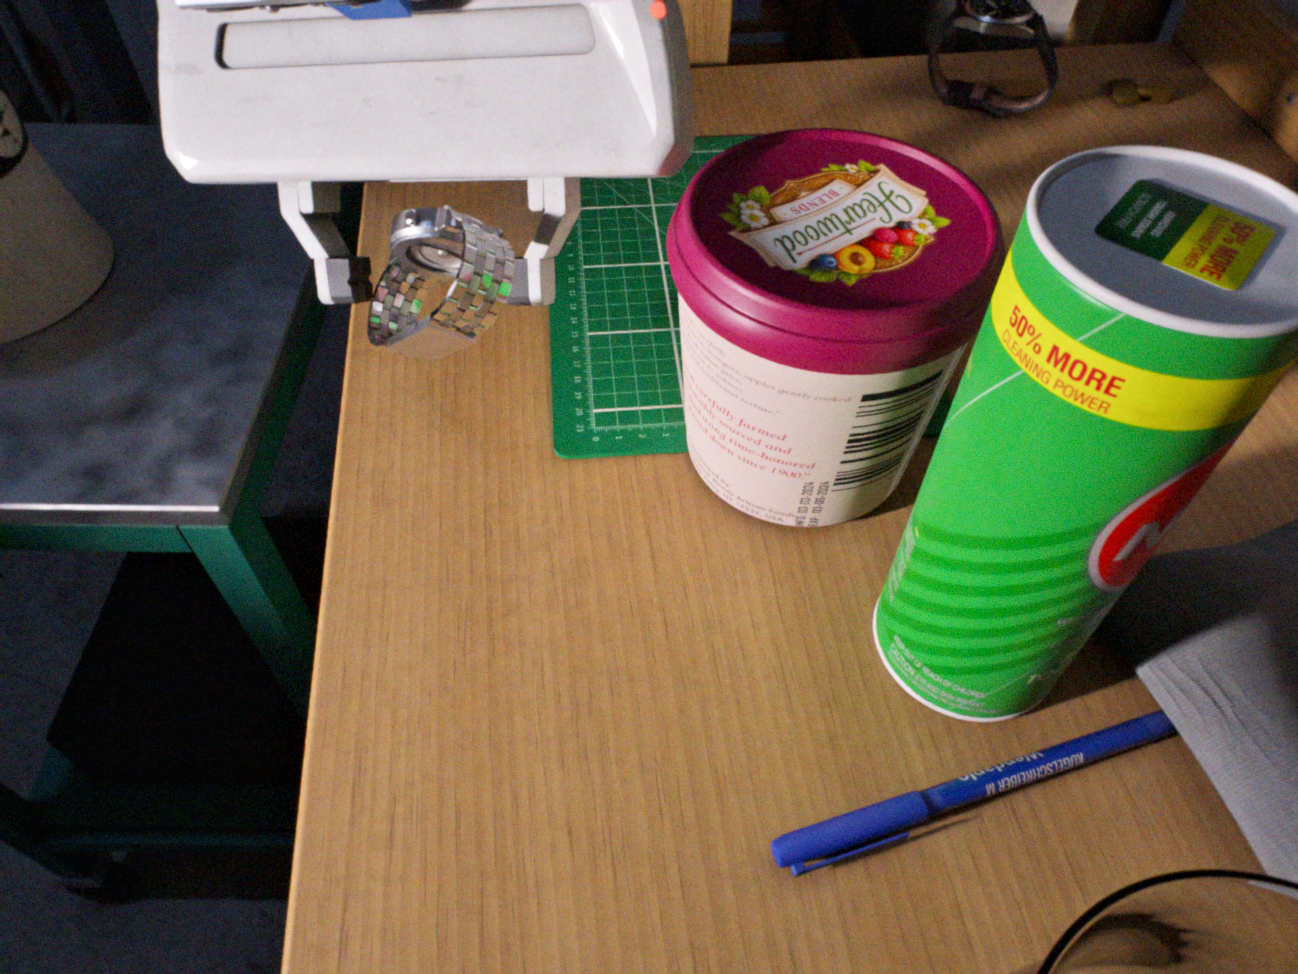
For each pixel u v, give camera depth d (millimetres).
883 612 328
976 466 245
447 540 367
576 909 282
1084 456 217
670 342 436
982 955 275
